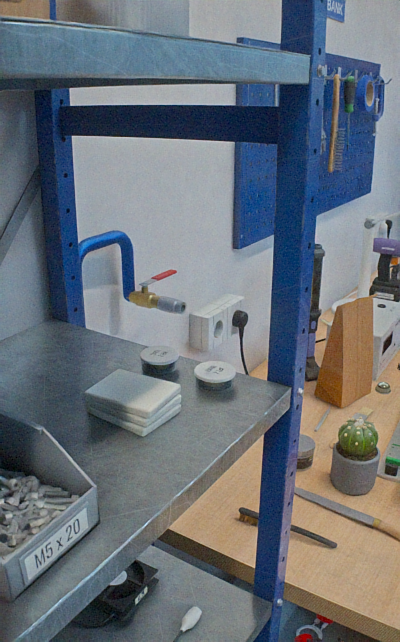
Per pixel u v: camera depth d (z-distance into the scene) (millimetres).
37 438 454
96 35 301
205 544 941
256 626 760
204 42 386
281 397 644
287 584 862
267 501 741
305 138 562
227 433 576
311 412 1337
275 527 748
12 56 260
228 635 747
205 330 1209
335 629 1509
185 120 648
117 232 923
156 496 485
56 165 768
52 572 402
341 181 1788
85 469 520
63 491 449
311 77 540
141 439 566
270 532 756
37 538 386
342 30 1618
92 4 447
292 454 713
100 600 776
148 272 1071
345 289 2105
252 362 1542
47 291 866
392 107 2187
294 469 733
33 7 357
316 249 1385
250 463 1154
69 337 801
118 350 761
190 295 1211
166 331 1163
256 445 1214
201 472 517
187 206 1134
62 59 286
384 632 784
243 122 609
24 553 377
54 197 786
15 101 739
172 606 795
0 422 475
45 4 365
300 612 1569
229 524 986
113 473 515
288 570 883
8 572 365
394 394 1410
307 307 649
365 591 837
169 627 760
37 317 859
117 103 905
